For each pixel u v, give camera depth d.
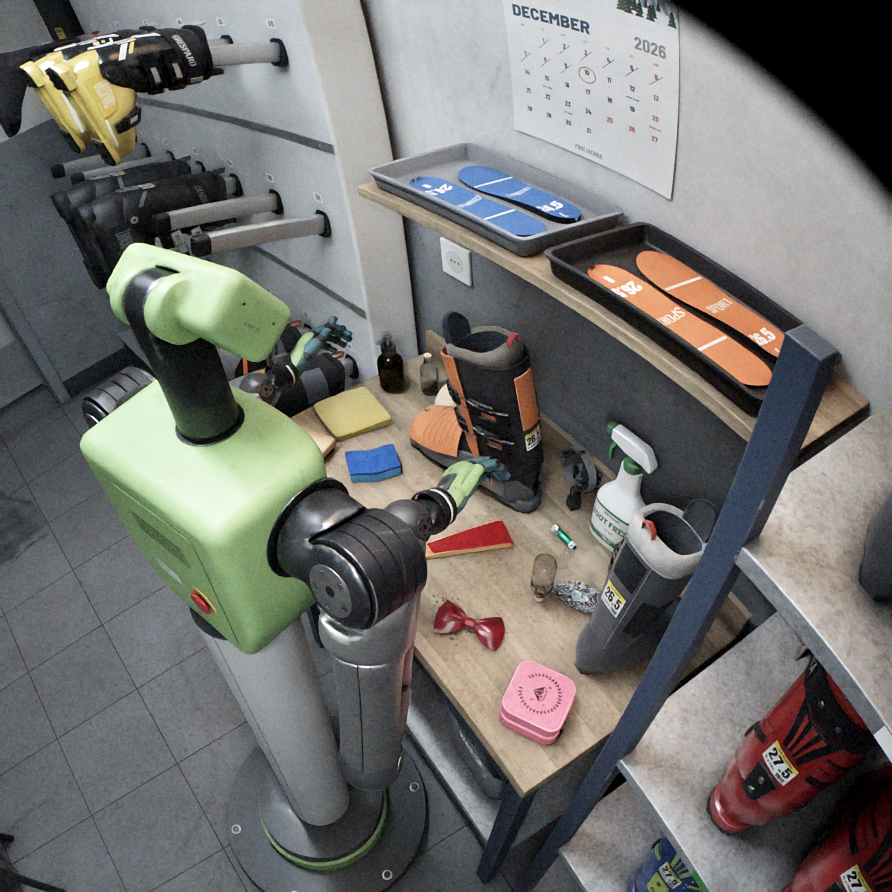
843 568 0.382
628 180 0.597
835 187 0.322
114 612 2.382
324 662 2.091
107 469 0.778
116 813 2.108
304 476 0.691
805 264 0.444
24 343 2.607
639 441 0.872
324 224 1.147
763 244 0.481
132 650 2.302
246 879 1.926
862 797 0.604
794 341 0.258
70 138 0.949
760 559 0.408
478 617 1.117
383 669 0.777
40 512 2.682
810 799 0.611
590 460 1.005
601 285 0.593
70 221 1.395
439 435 1.159
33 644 2.435
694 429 0.827
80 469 2.713
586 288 0.621
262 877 1.867
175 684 2.209
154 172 1.342
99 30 1.152
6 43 1.448
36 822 2.176
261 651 1.013
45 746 2.266
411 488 1.247
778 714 0.584
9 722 2.343
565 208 0.698
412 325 1.353
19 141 1.823
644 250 0.641
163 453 0.740
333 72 0.779
